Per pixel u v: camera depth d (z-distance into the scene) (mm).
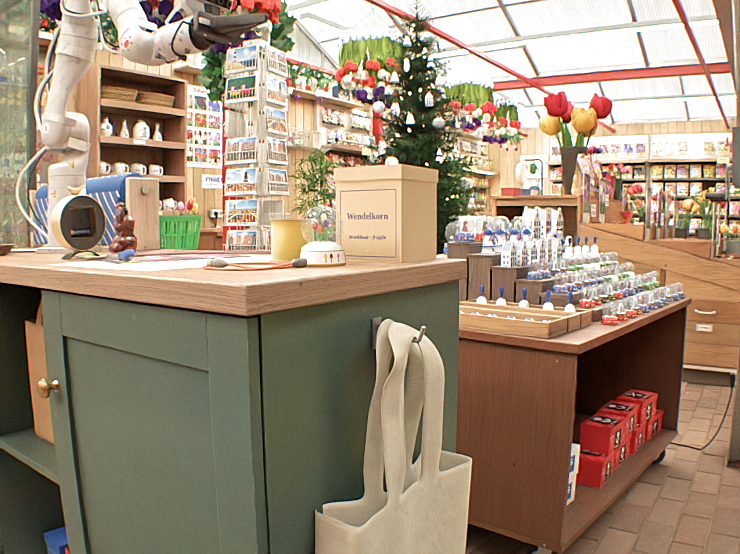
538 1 4981
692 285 3436
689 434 2632
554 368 1472
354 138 6685
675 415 2297
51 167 1375
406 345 824
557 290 1804
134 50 1205
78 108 4175
